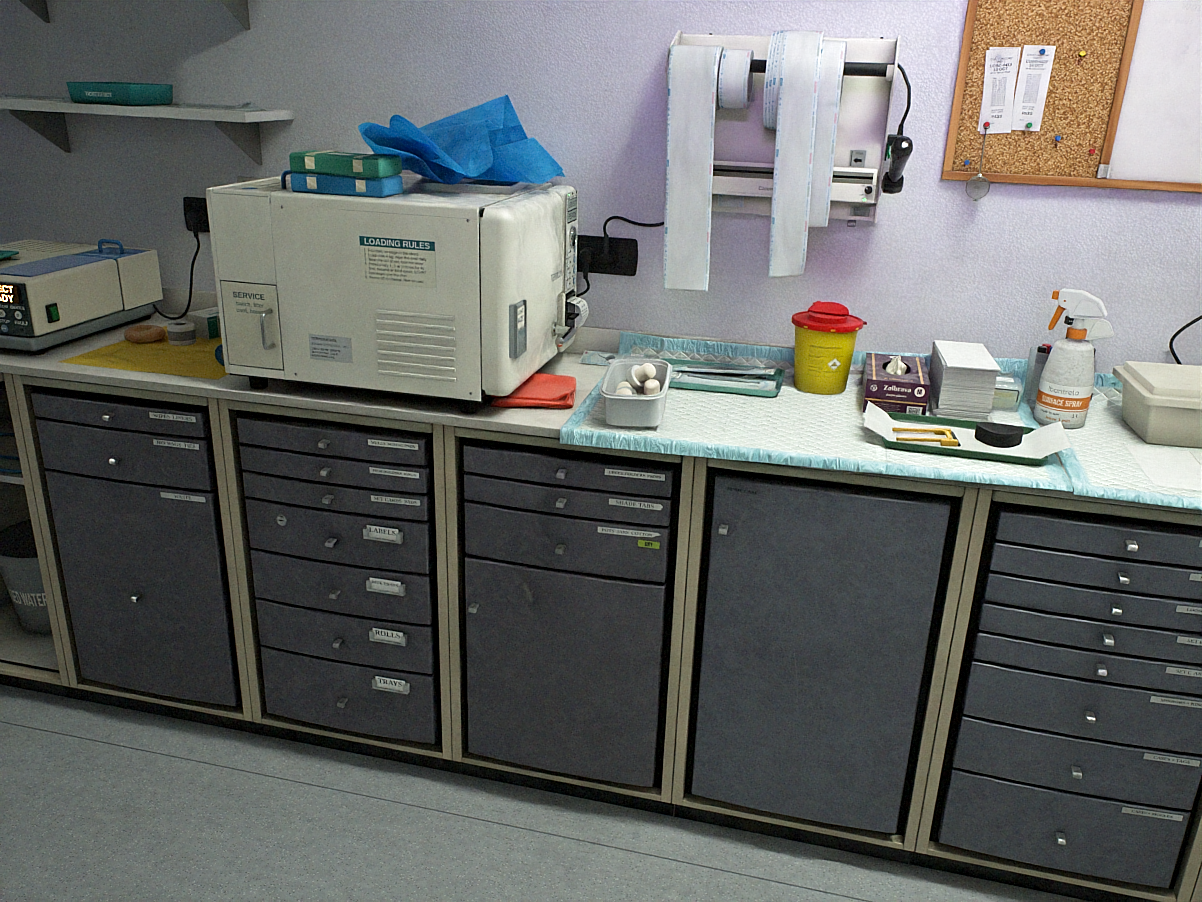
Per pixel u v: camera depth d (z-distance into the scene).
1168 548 1.704
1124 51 1.918
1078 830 1.925
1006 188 2.063
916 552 1.821
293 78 2.357
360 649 2.207
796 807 2.066
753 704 2.010
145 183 2.547
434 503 2.077
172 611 2.305
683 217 2.054
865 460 1.792
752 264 2.241
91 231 2.634
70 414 2.185
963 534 1.794
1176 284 2.047
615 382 2.021
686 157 2.012
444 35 2.237
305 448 2.063
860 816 2.040
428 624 2.150
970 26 1.965
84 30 2.446
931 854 2.038
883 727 1.958
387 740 2.304
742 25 2.080
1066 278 2.093
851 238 2.170
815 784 2.036
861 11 2.018
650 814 2.233
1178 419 1.886
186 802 2.225
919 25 2.001
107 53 2.452
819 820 2.064
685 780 2.159
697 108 1.976
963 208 2.095
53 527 2.338
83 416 2.176
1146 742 1.833
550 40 2.185
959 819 1.988
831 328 2.077
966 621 1.849
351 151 2.383
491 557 2.048
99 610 2.362
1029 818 1.943
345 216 1.867
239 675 2.336
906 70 2.034
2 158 2.625
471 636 2.126
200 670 2.349
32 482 2.292
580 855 2.111
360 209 1.855
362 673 2.229
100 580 2.328
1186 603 1.730
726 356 2.309
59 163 2.589
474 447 1.975
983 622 1.838
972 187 2.062
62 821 2.161
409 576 2.116
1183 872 1.919
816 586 1.886
